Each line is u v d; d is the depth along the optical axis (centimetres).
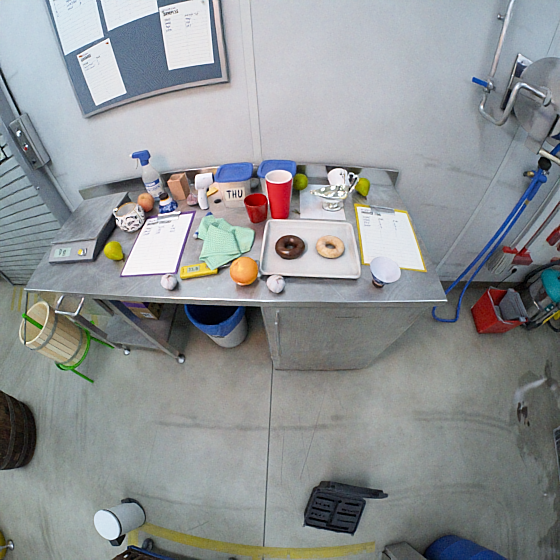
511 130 60.7
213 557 69.5
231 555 71.1
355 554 68.4
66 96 57.5
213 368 138.7
